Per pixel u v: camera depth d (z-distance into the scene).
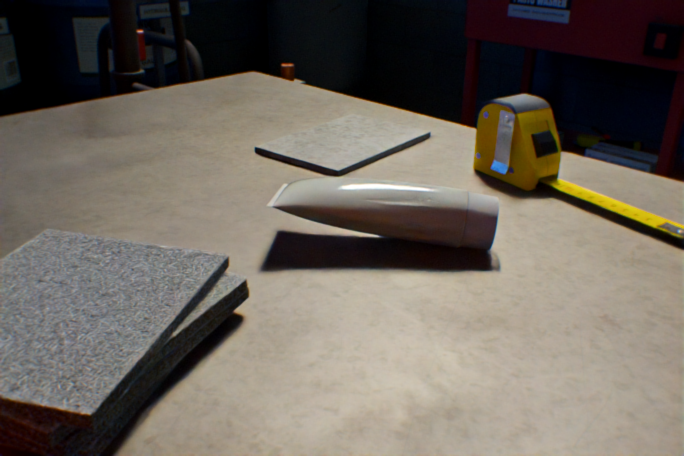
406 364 0.344
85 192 0.545
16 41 2.455
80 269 0.364
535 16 2.422
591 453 0.289
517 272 0.434
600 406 0.317
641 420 0.309
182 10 2.528
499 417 0.309
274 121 0.734
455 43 3.442
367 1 3.427
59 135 0.679
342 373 0.337
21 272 0.359
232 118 0.742
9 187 0.552
